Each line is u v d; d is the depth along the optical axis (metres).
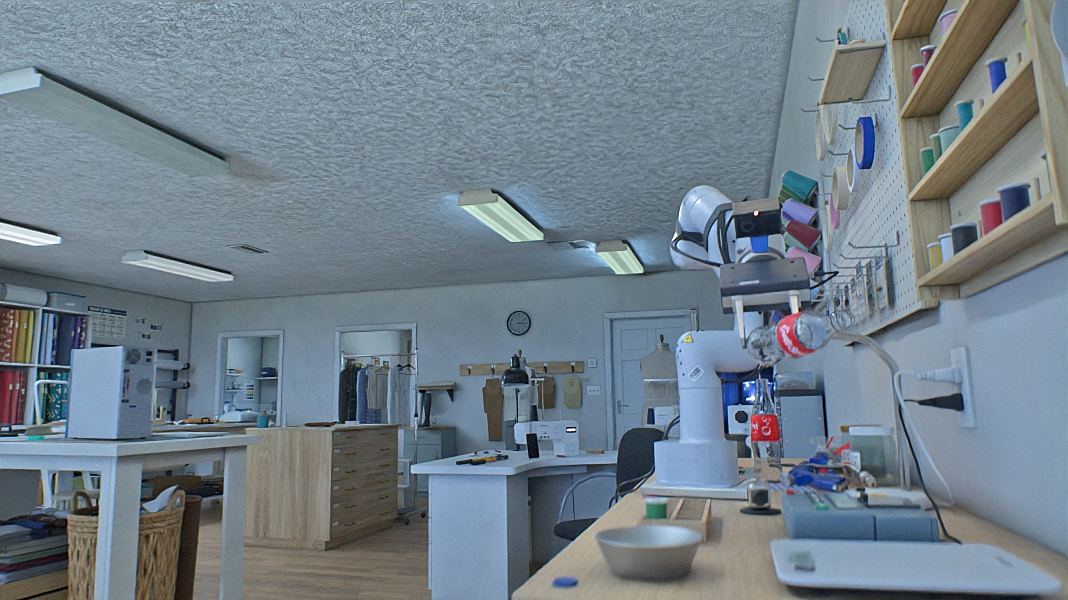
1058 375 0.708
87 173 4.400
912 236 1.008
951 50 0.828
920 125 1.025
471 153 4.184
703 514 0.872
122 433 3.132
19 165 4.224
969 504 1.009
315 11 2.639
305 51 2.938
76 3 2.540
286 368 9.292
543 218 5.689
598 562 0.733
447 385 8.429
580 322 8.257
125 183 4.614
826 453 1.373
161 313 9.327
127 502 2.862
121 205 5.114
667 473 1.259
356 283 8.578
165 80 3.168
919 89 0.935
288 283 8.502
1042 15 0.578
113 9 2.587
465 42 2.892
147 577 2.963
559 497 4.659
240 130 3.768
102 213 5.313
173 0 2.541
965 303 0.982
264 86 3.253
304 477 5.251
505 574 3.620
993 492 0.910
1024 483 0.808
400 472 10.648
